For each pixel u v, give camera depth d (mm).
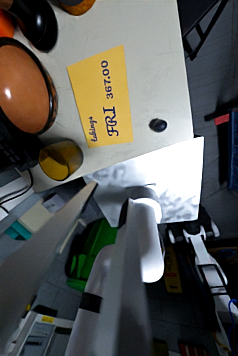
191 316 1129
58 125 235
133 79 165
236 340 400
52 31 138
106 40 143
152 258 201
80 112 202
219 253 1224
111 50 142
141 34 133
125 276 52
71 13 129
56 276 1091
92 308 163
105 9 125
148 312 1311
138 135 215
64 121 227
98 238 1269
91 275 206
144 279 191
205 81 595
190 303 1224
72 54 159
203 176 941
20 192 353
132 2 117
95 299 175
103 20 131
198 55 539
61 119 226
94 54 155
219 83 584
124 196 446
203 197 1062
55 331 892
